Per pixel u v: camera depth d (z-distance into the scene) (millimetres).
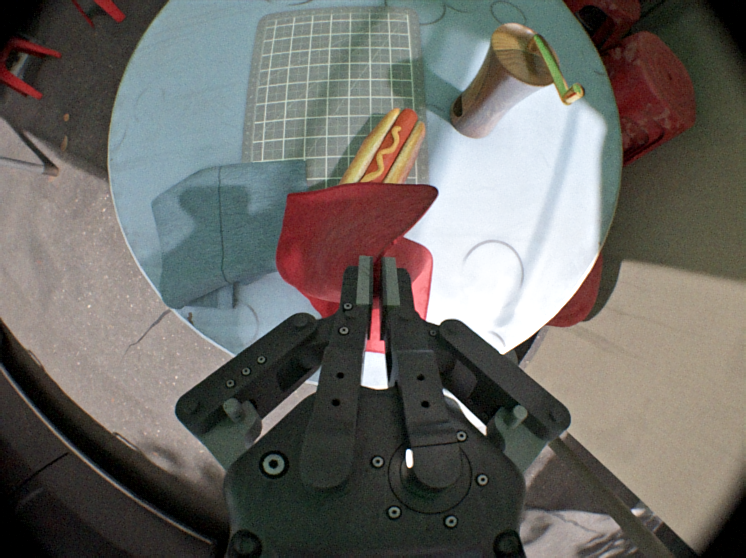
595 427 634
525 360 1127
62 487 648
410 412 73
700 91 503
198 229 297
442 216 327
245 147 310
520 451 73
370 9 295
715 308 408
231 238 293
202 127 308
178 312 330
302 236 283
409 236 328
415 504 57
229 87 304
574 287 340
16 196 965
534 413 76
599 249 336
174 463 1143
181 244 303
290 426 73
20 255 1004
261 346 93
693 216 538
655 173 721
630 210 830
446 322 108
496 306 339
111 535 632
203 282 291
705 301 445
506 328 342
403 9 295
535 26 302
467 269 334
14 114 893
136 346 1077
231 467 62
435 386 80
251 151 311
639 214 779
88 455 1141
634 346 632
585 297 646
